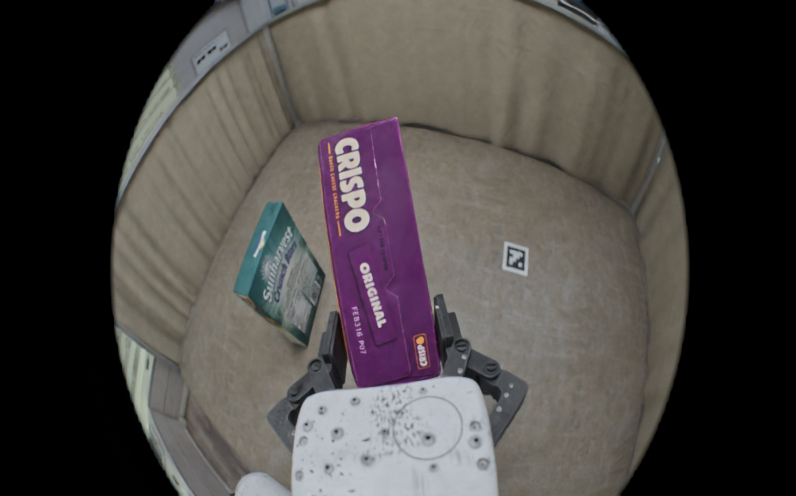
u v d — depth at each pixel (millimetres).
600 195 793
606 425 443
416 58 790
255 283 460
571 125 695
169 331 660
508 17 492
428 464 87
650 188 544
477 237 777
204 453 1137
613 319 581
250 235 919
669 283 397
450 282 727
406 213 171
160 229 568
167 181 556
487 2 484
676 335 301
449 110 925
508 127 858
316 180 983
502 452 508
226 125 796
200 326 770
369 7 627
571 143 749
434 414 107
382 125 169
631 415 414
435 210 838
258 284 471
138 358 804
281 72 945
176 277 706
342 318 175
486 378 135
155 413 837
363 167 170
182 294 744
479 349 637
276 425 123
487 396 581
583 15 2602
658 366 384
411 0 576
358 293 172
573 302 639
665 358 348
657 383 348
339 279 172
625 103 442
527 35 519
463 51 682
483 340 645
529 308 659
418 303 172
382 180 171
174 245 664
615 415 444
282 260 553
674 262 366
